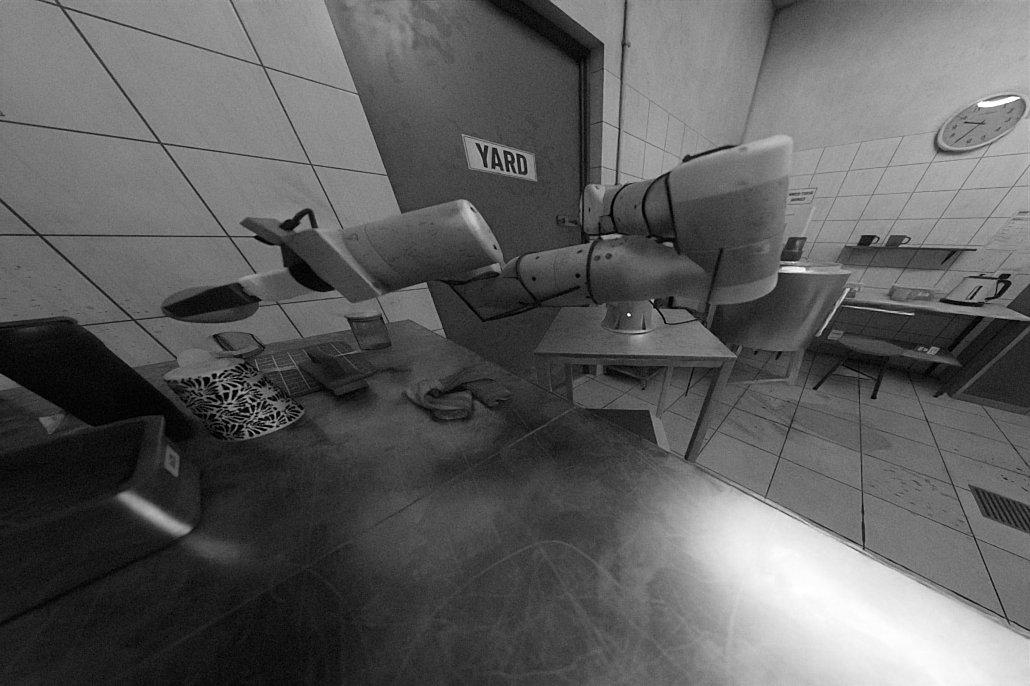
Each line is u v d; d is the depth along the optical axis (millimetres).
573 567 232
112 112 452
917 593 218
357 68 685
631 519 272
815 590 219
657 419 1257
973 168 1588
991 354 1631
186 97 492
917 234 1829
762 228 240
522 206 1154
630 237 307
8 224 430
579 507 283
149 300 546
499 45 877
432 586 218
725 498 296
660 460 345
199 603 205
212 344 541
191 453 343
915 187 1748
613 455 351
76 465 265
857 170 1869
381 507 280
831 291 1362
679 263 295
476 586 218
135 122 469
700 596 214
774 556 242
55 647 183
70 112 430
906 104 1633
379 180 723
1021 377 1563
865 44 1630
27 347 313
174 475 262
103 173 466
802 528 266
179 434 375
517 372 1529
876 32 1589
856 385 1934
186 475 282
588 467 332
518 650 185
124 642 185
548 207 1249
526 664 179
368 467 327
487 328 1270
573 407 449
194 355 510
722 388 638
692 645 188
